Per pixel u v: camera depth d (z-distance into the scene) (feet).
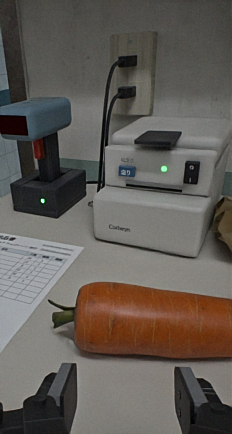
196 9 1.579
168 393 0.838
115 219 1.412
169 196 1.343
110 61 1.795
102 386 0.867
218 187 1.497
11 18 1.990
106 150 1.412
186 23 1.619
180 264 1.326
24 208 1.840
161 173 1.344
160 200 1.314
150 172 1.364
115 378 0.885
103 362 0.933
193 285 1.206
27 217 1.809
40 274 1.320
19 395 0.860
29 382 0.892
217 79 1.664
